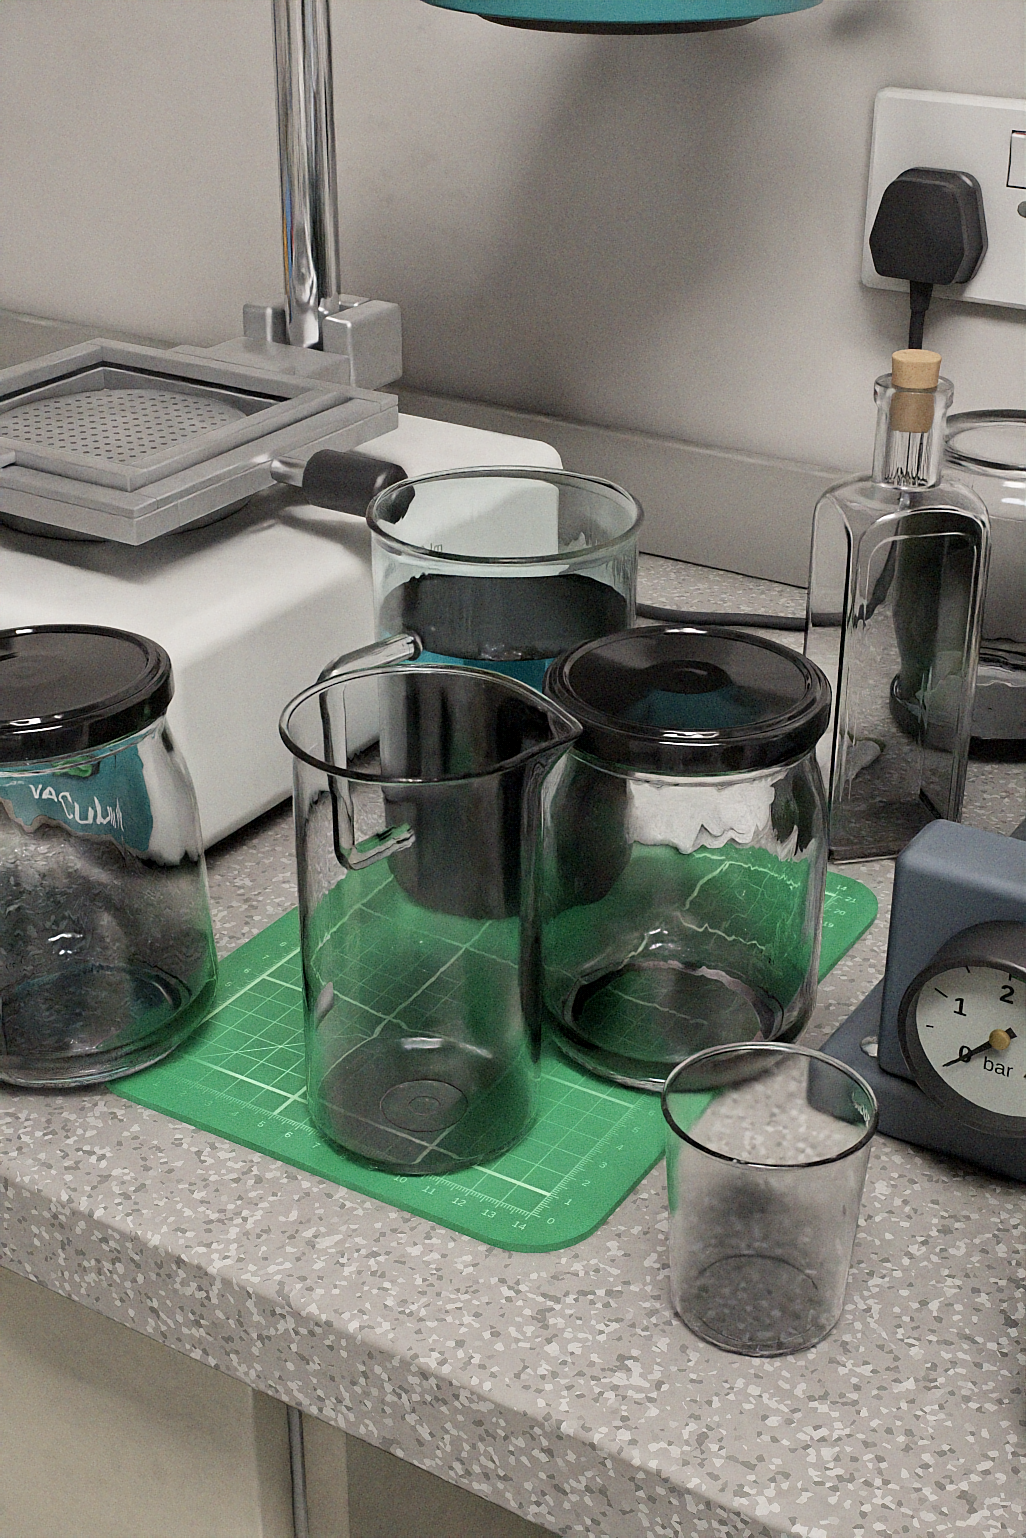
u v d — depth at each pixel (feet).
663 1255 1.939
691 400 3.403
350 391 2.843
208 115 3.703
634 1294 1.892
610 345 3.445
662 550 3.490
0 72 3.921
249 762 2.548
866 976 2.361
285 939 2.409
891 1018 2.041
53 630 2.192
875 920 2.469
